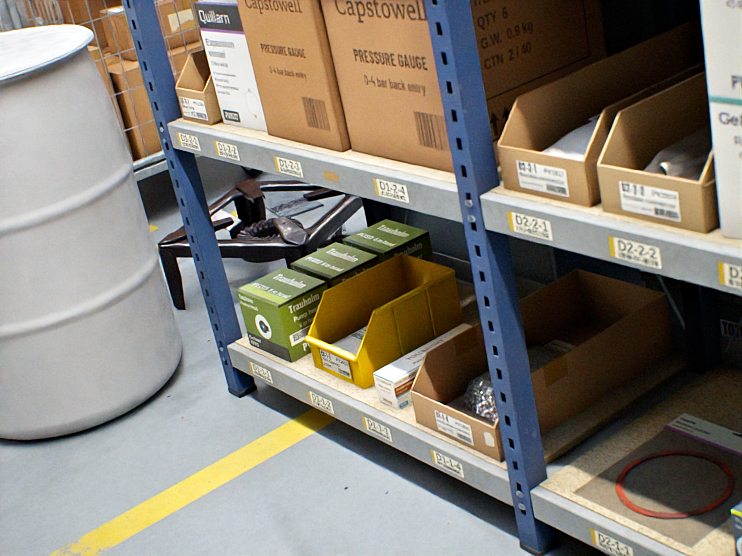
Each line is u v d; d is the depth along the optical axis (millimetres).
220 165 3949
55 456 2403
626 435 1868
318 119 1902
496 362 1722
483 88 1574
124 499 2209
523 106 1597
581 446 1886
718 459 1758
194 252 2373
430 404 1962
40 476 2343
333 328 2276
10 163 2230
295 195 3518
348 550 1941
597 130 1475
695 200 1354
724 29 1240
